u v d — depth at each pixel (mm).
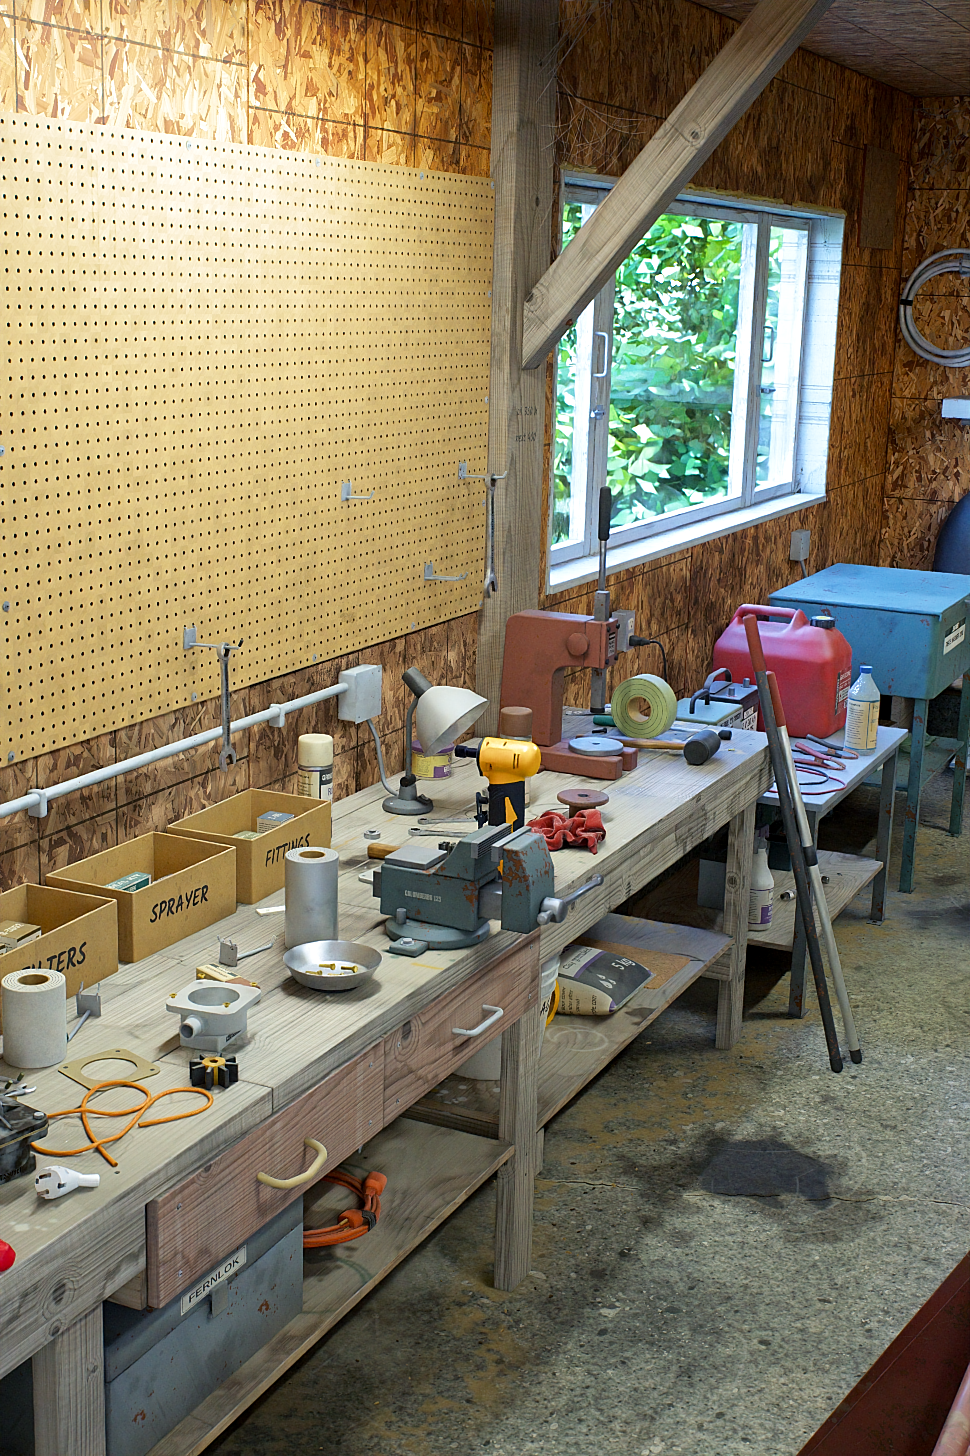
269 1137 2461
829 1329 3363
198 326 3107
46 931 2882
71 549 2878
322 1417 3060
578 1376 3196
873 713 5084
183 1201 2288
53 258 2753
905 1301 3464
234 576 3303
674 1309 3413
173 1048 2572
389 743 3977
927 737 6407
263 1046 2587
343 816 3697
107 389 2911
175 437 3088
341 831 3592
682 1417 3089
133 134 2886
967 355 7341
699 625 5752
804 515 6657
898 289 7473
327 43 3403
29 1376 2421
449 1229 3675
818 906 4472
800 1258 3606
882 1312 3424
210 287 3124
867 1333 3354
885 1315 3414
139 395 2985
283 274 3322
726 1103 4278
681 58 5008
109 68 2854
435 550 4002
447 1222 3702
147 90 2945
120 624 3017
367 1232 3054
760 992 4955
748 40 3826
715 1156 4016
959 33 5495
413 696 4051
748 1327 3362
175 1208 2273
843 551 7215
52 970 2541
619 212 4018
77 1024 2625
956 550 7337
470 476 4058
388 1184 3217
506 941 3106
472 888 2957
